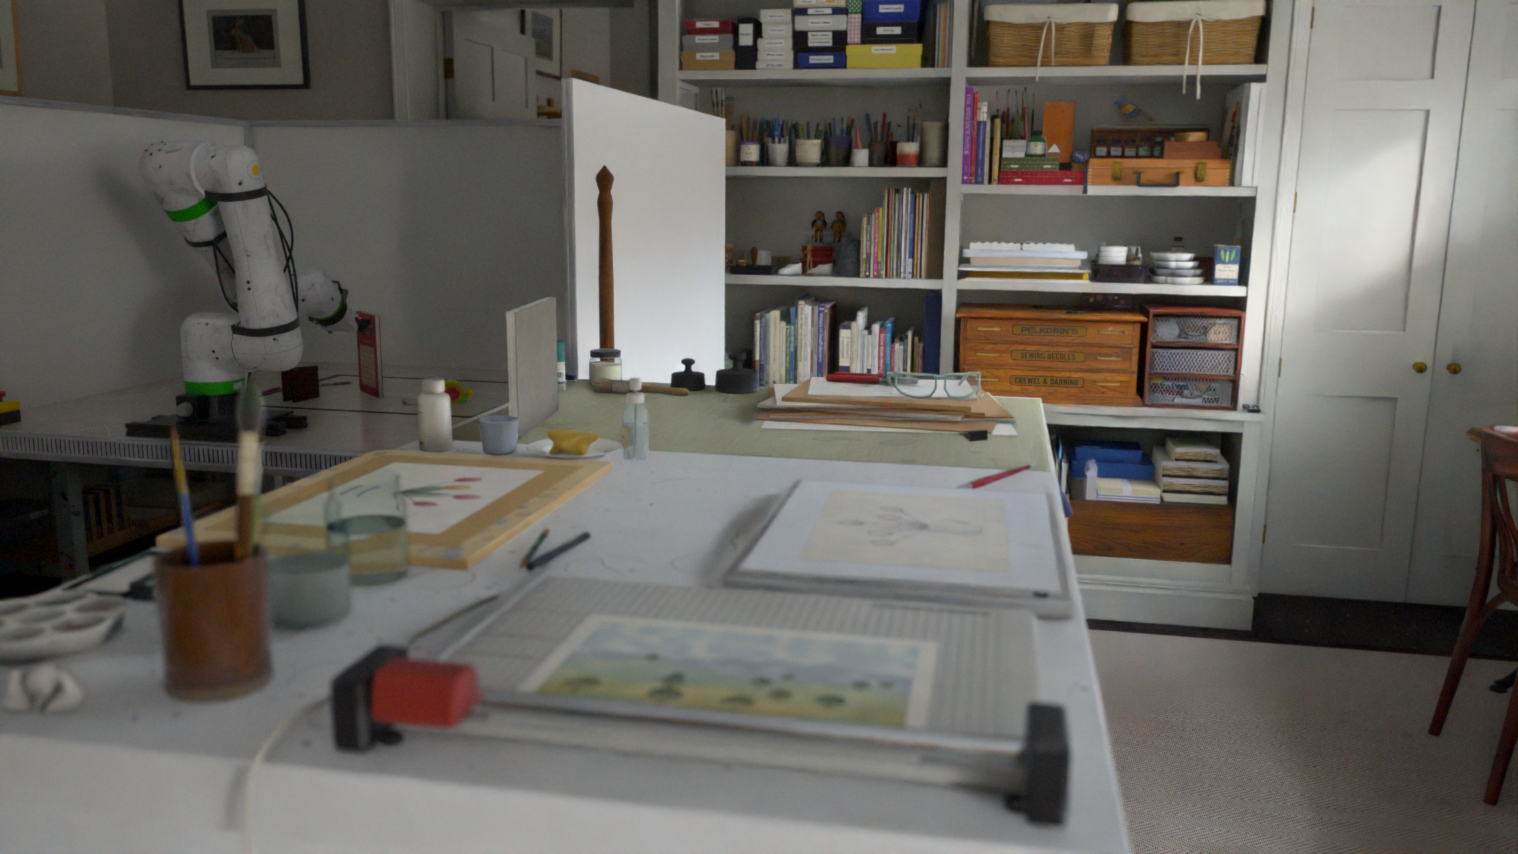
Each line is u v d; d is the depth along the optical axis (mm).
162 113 3648
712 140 3582
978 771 780
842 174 3871
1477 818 2613
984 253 3840
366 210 4035
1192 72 3612
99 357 3475
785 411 2105
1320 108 3783
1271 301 3894
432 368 4051
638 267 2956
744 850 755
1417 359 3861
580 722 831
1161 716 3114
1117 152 3823
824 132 3933
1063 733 744
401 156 3973
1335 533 4020
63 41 4344
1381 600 4019
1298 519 4035
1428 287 3816
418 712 807
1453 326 3823
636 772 808
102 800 852
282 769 812
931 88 4055
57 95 4328
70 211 3342
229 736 855
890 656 957
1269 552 4062
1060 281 3802
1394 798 2697
